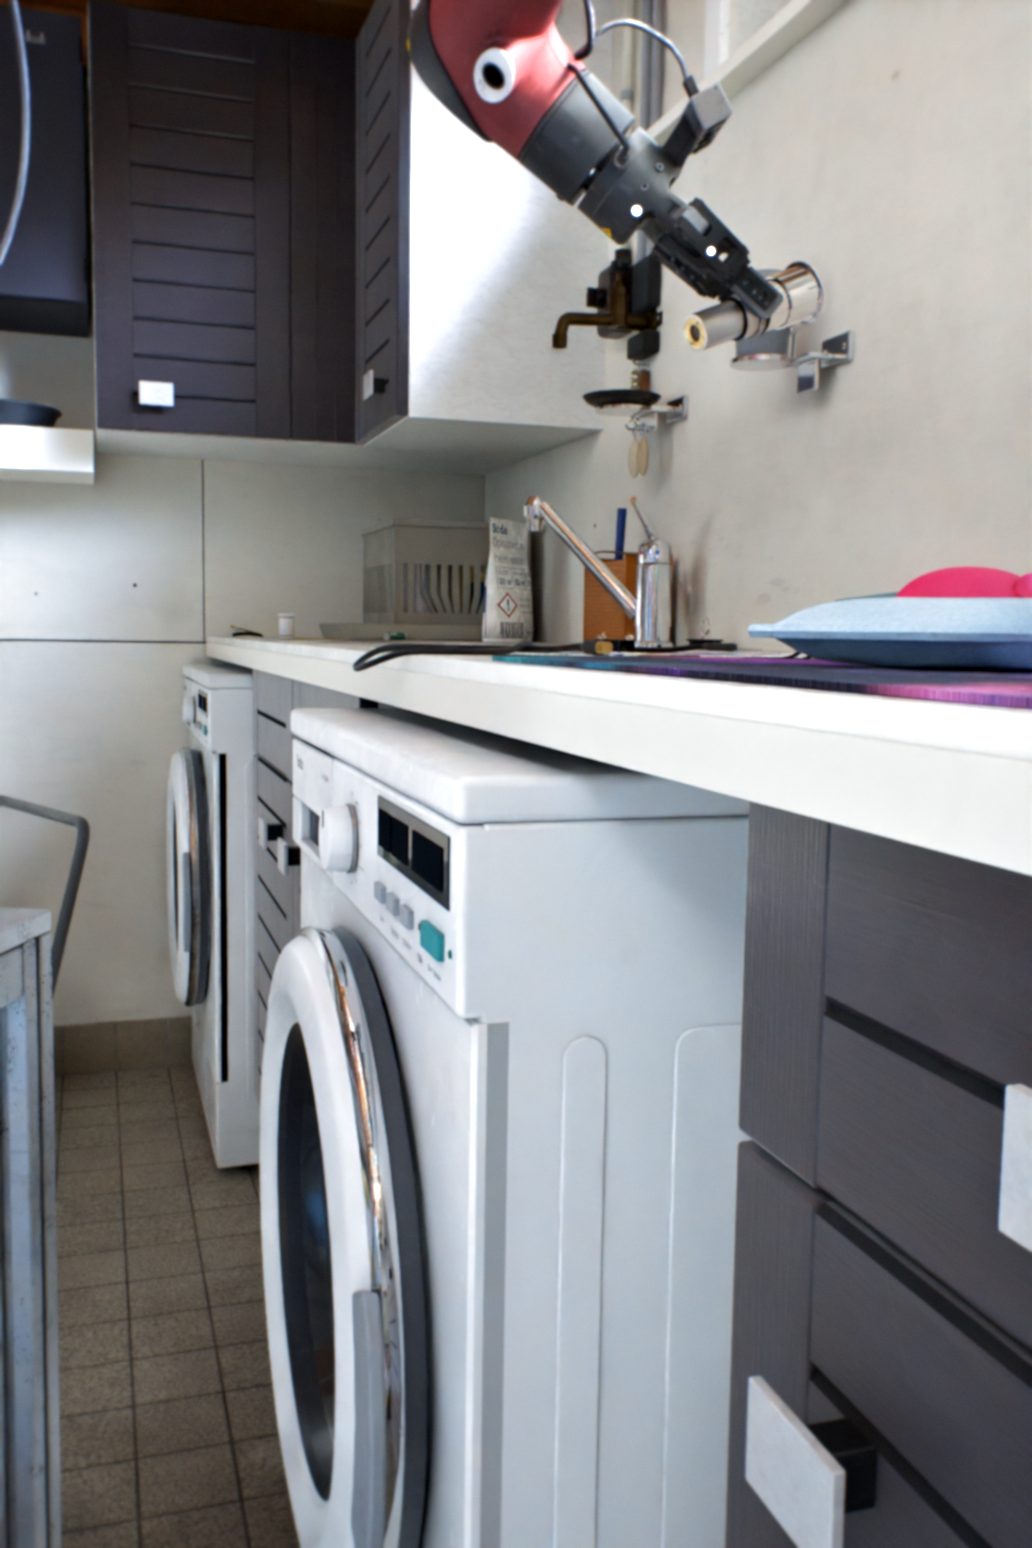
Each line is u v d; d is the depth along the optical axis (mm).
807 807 435
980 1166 387
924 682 446
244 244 2329
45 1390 983
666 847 709
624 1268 727
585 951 701
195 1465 1465
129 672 2680
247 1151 2225
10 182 2253
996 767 344
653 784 703
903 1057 423
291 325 2370
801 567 1593
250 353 2351
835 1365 466
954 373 1307
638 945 710
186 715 2385
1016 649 567
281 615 2197
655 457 1999
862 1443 442
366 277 2302
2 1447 966
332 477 2762
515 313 2132
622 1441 738
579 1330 721
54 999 2702
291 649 1567
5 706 2616
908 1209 422
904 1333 426
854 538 1482
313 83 2336
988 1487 387
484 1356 707
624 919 706
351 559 2792
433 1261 774
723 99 994
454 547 2432
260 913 2079
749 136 1702
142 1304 1808
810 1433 433
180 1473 1451
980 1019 386
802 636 643
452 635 2433
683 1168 730
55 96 2260
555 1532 730
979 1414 390
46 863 2670
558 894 693
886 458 1420
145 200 2273
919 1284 421
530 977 693
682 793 708
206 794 2509
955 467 1308
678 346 1915
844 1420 454
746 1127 526
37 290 2282
